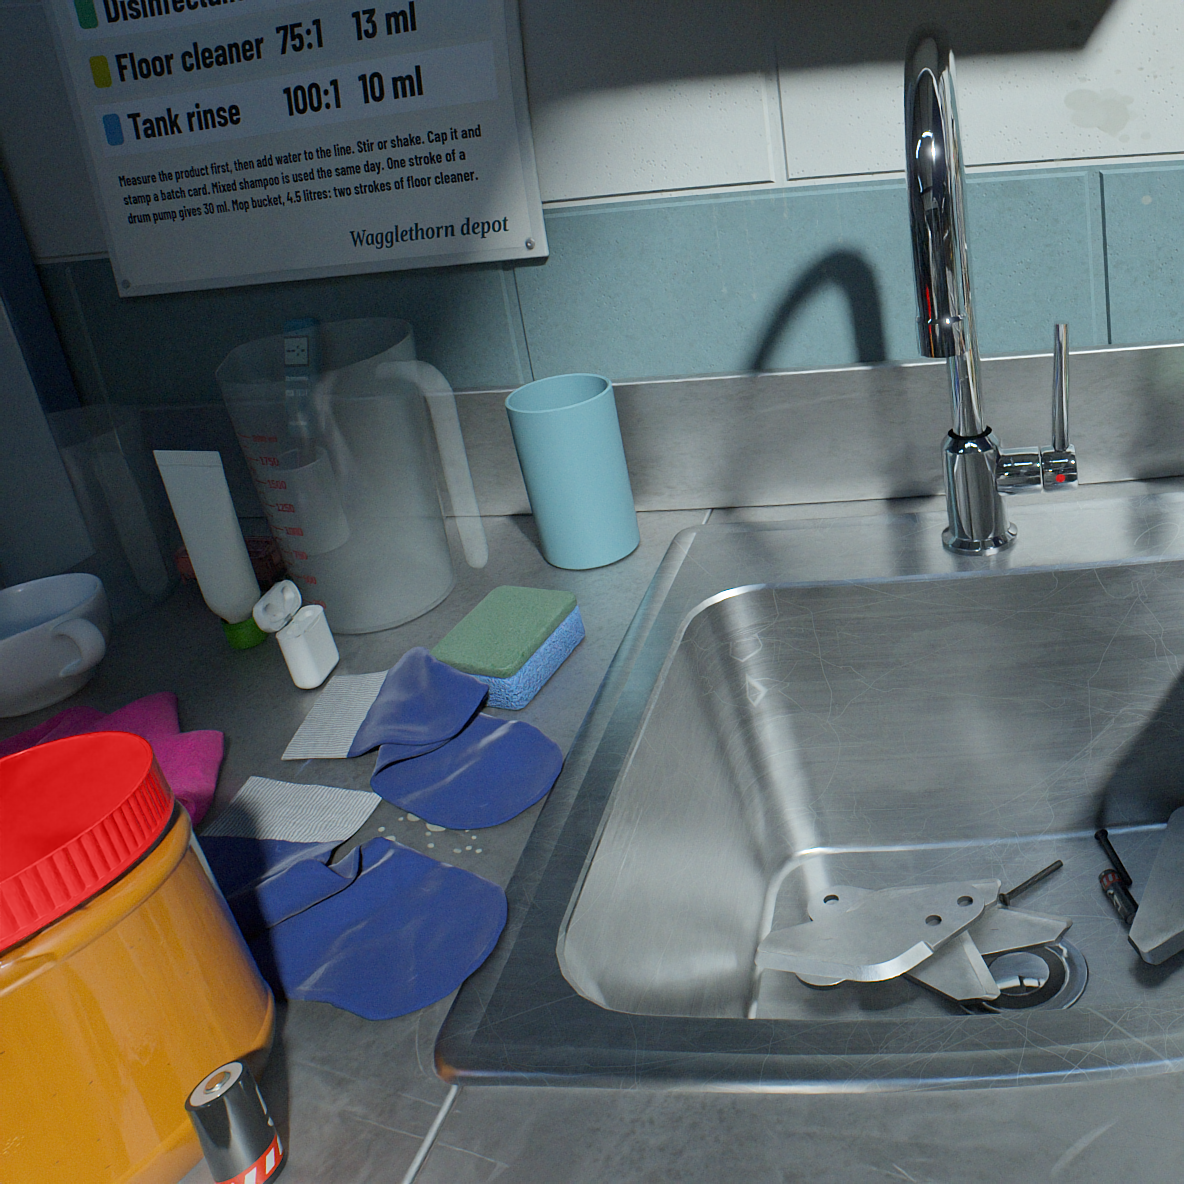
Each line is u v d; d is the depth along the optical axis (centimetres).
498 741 54.2
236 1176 29.7
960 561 76.0
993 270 84.0
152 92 72.2
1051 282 84.6
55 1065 27.6
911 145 53.2
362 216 77.1
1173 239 84.6
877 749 76.8
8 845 27.5
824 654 74.8
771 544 79.0
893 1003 63.2
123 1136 29.1
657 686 61.7
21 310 72.8
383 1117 32.3
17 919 26.5
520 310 81.4
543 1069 34.2
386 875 43.1
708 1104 33.7
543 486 73.4
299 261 77.4
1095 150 82.3
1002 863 76.8
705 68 78.0
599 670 63.2
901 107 80.2
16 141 72.6
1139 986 64.5
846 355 84.7
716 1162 31.3
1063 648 76.2
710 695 70.4
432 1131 31.9
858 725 76.3
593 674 62.7
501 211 78.3
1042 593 75.2
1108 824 80.0
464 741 54.8
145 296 77.3
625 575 74.9
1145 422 86.5
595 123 78.2
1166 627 76.6
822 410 83.9
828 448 84.8
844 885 72.9
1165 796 79.8
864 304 83.7
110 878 28.2
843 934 66.7
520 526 82.2
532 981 38.6
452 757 53.2
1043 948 68.2
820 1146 32.2
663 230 80.8
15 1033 26.8
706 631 71.0
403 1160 30.9
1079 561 75.4
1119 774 79.0
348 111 74.9
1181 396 86.2
